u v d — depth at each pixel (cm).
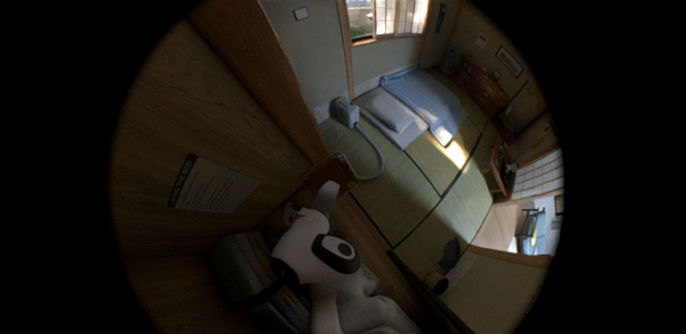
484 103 120.8
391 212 136.1
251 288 38.9
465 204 119.6
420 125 140.7
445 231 119.9
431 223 125.5
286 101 24.2
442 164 134.9
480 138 127.3
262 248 63.6
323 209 37.1
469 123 135.4
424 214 129.1
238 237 52.1
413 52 117.3
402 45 99.7
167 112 7.0
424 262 117.9
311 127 36.8
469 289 58.4
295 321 40.5
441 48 114.6
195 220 29.8
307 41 63.7
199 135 16.4
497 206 97.2
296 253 21.1
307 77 98.4
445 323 18.4
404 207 134.7
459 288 71.4
